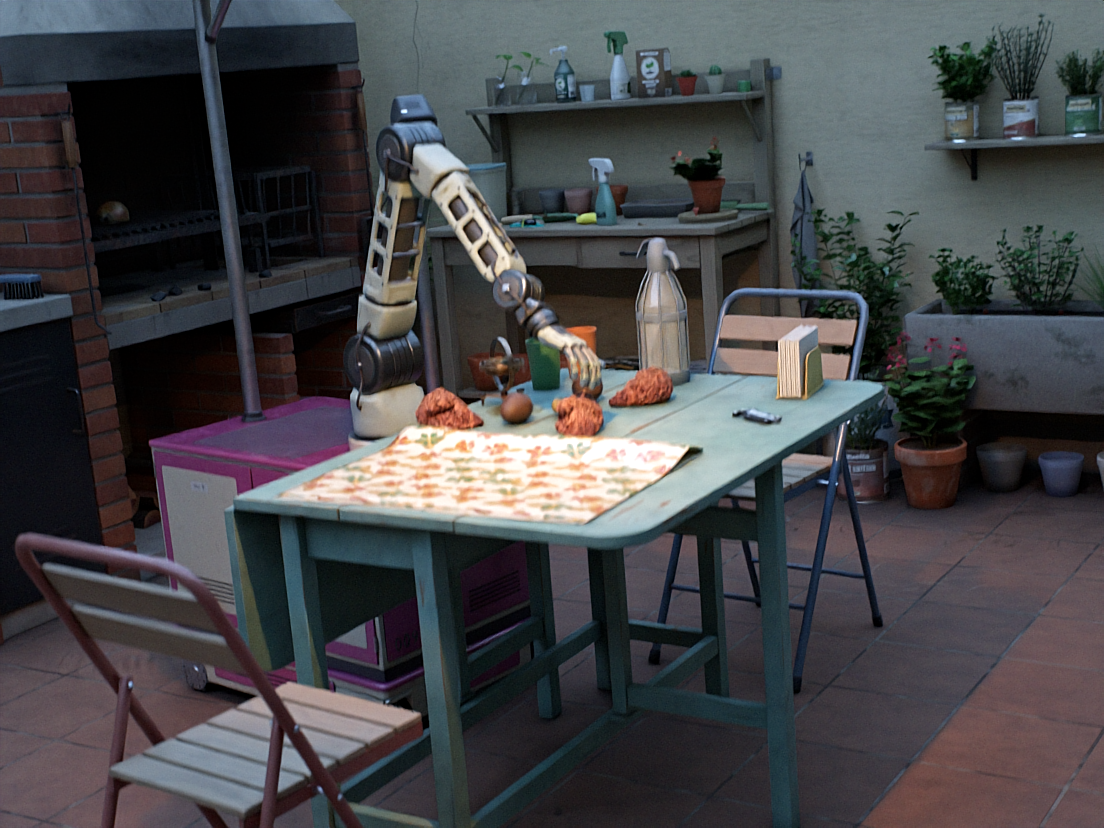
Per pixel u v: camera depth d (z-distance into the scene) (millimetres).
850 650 3904
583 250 5421
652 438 2991
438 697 2709
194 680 3959
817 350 3279
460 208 3196
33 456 4474
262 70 5643
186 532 3825
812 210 5503
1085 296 5107
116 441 4718
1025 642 3876
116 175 5548
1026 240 5160
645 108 5737
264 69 5638
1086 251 5074
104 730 3779
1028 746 3333
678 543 3946
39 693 4042
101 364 4655
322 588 3031
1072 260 4934
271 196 5755
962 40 5120
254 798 2312
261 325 5430
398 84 6256
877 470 5067
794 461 3875
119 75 4658
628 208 5575
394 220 3337
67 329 4550
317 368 5832
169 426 5670
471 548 2741
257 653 2889
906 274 5231
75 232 4551
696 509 2578
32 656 4306
